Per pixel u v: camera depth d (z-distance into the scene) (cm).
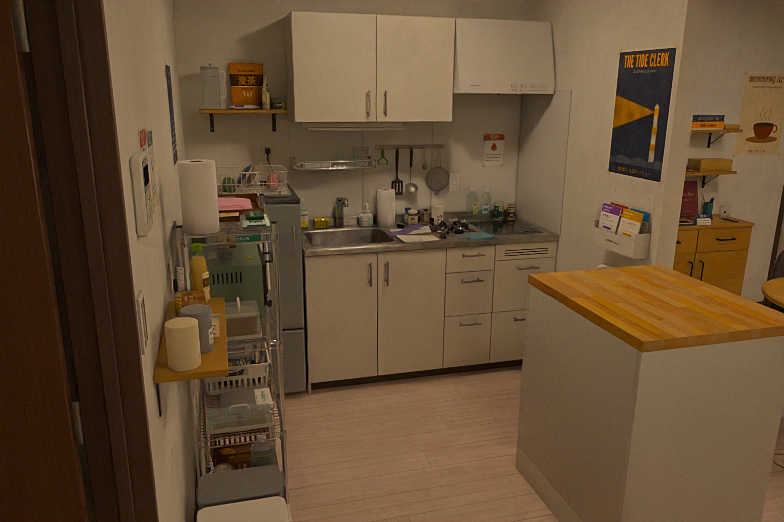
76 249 113.5
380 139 388.1
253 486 211.0
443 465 291.6
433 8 376.8
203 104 356.0
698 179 460.3
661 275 265.4
